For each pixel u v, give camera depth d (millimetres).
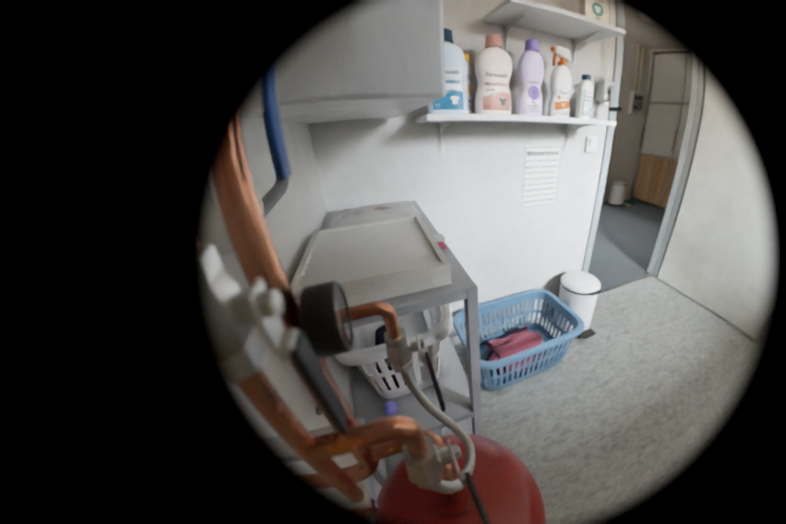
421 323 920
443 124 876
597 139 1220
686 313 1640
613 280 2032
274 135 110
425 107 879
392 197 971
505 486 319
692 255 1718
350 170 869
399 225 625
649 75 3389
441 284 454
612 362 1311
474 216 1150
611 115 1195
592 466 864
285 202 479
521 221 1268
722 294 1545
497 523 274
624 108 3487
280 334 99
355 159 861
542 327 1513
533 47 804
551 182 1238
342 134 809
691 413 1007
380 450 256
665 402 1078
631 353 1359
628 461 865
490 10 804
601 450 916
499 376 1109
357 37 262
